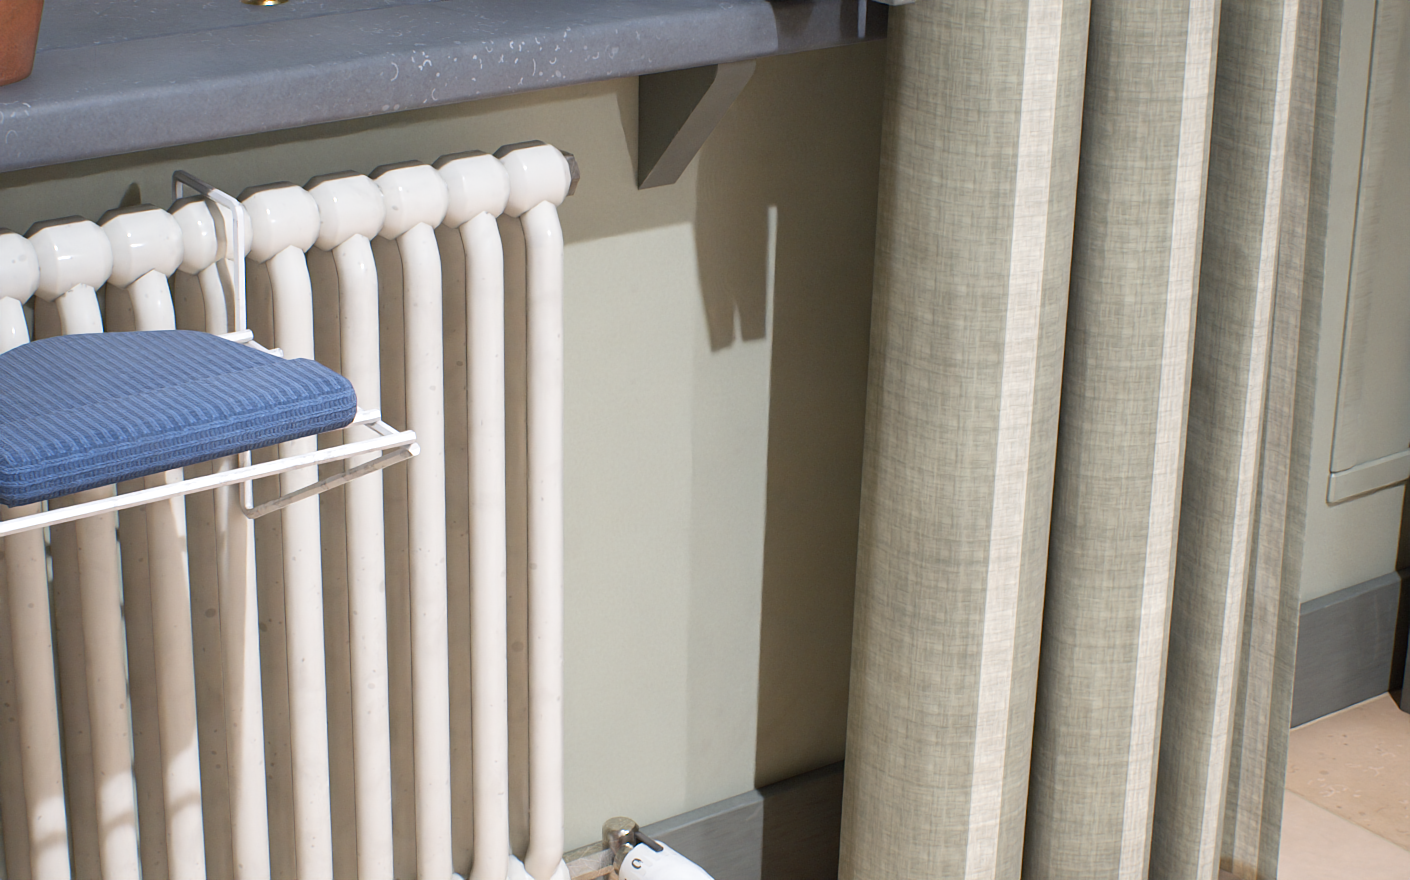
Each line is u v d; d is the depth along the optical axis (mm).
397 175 1706
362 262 1688
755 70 1963
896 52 1814
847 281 2075
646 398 1991
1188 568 2019
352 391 1476
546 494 1825
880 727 1966
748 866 2169
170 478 1647
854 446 2130
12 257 1557
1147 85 1832
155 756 1748
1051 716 2013
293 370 1483
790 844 2191
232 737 1738
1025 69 1771
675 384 2004
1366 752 2506
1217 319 1948
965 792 1957
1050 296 1845
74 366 1493
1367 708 2593
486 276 1745
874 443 1910
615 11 1757
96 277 1591
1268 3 1855
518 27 1707
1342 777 2459
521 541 1874
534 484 1825
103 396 1453
